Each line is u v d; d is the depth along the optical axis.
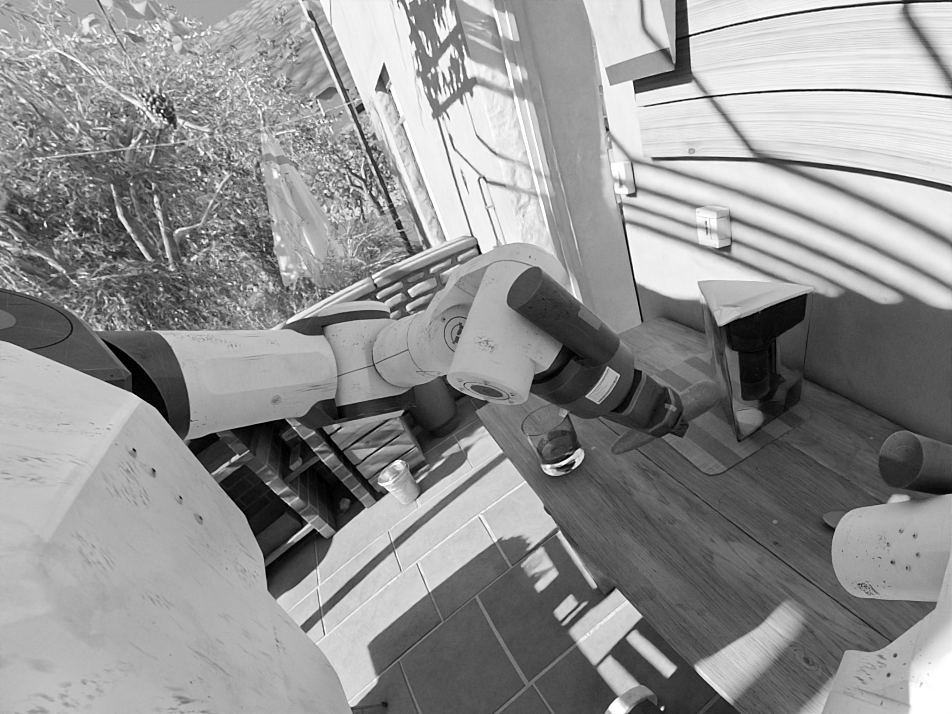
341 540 1.642
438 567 1.565
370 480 1.735
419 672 1.264
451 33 0.848
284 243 2.028
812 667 0.515
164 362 0.140
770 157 0.587
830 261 0.686
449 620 1.412
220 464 1.098
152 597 0.068
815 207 0.628
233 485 1.388
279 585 1.443
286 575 1.484
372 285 1.597
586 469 0.733
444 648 1.336
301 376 0.251
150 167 1.047
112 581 0.055
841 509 0.675
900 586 0.243
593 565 1.382
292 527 1.480
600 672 1.328
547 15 0.946
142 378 0.130
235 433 1.084
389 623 1.378
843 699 0.201
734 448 0.760
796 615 0.560
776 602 0.572
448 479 1.911
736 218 0.751
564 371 0.313
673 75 0.563
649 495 0.692
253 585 0.138
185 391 0.156
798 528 0.651
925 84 0.374
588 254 1.800
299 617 1.346
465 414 2.276
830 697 0.212
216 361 0.175
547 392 0.322
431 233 2.791
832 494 0.695
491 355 0.245
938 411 0.740
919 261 0.579
